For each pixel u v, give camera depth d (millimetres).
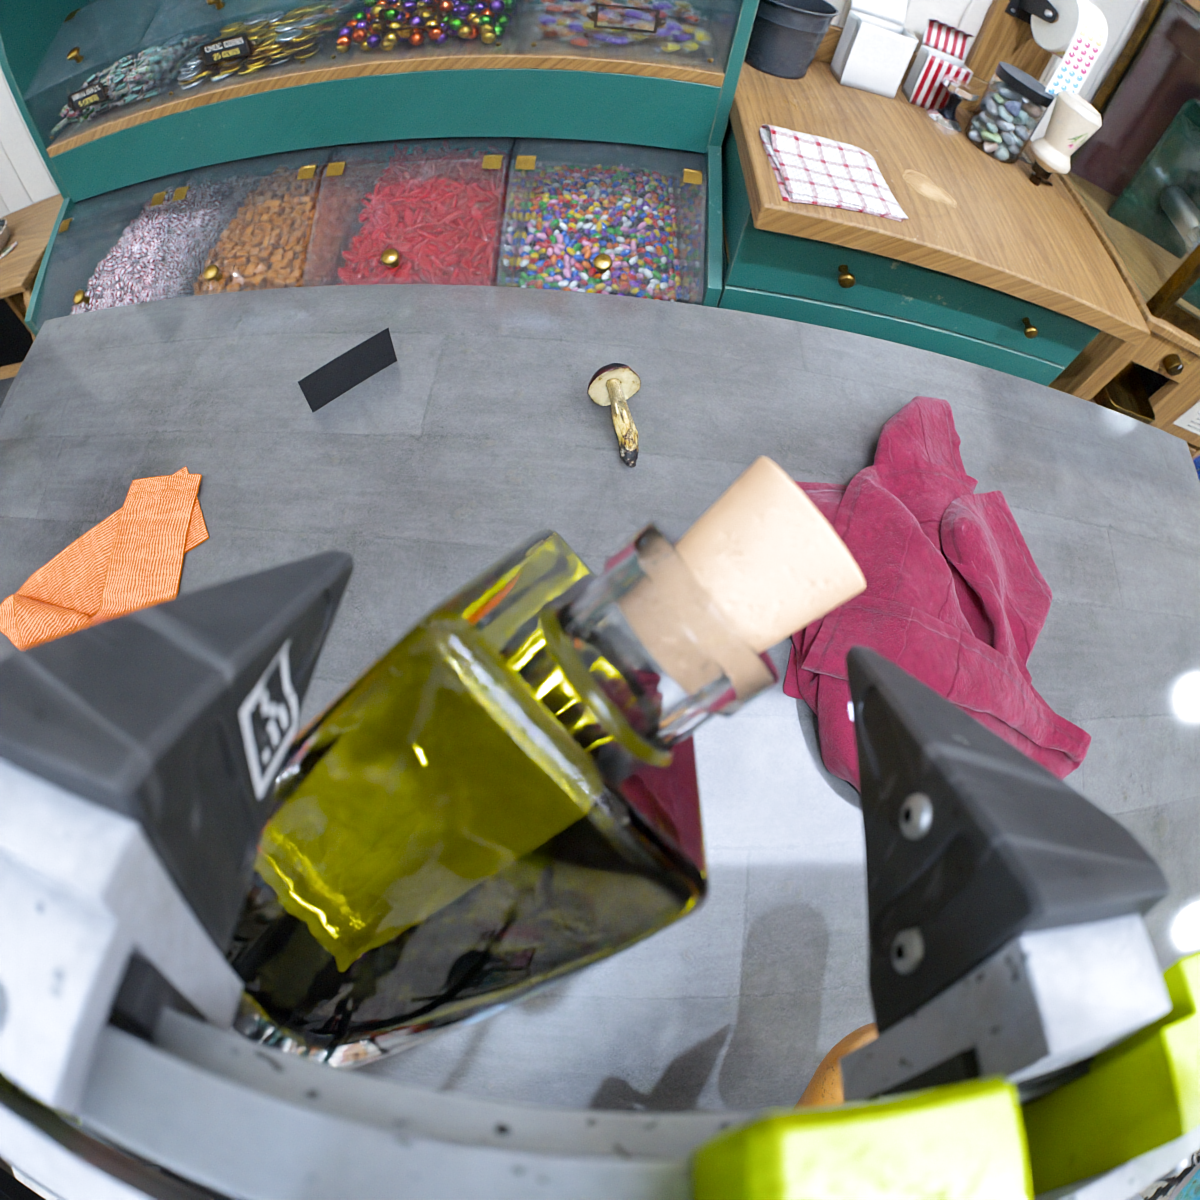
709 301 729
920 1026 58
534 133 693
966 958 55
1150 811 361
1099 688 391
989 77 644
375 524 386
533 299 455
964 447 447
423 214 801
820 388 450
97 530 365
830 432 437
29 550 357
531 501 399
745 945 323
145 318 432
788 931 326
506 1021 299
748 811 348
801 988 315
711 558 96
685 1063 297
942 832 67
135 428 396
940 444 435
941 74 623
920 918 67
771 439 430
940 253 559
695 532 101
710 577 96
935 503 393
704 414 431
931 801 71
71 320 430
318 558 92
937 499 395
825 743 351
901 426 414
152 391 408
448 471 402
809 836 346
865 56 621
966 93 592
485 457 407
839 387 452
